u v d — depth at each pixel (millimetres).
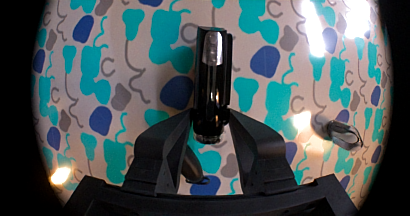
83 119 165
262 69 176
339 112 186
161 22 168
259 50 176
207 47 111
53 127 162
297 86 180
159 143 67
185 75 172
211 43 110
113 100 167
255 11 174
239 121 99
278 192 52
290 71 179
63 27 158
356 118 189
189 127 127
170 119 101
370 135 194
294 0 176
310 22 179
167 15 168
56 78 160
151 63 169
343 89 185
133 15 165
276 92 178
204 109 115
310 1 178
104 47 164
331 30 181
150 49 168
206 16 171
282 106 180
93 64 164
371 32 187
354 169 194
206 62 111
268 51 176
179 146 106
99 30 163
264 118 179
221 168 178
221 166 178
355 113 189
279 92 179
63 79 161
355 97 188
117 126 169
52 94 160
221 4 171
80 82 163
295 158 184
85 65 163
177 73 171
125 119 169
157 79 170
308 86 181
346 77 185
